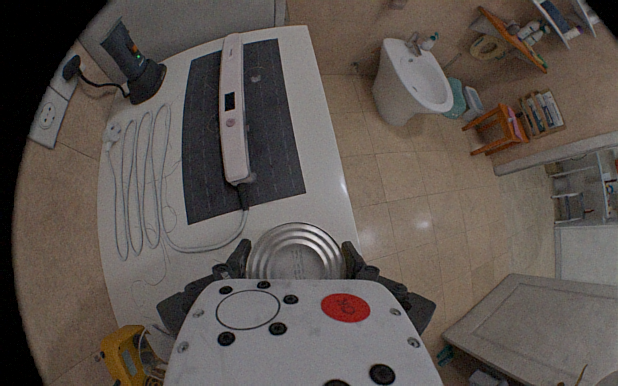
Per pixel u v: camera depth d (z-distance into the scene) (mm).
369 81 1147
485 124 1344
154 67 145
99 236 158
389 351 61
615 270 845
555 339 618
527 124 913
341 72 1076
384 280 133
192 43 180
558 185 1787
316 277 150
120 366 102
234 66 185
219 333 57
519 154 1133
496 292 1346
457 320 1312
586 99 395
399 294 121
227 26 184
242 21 187
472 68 1026
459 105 1246
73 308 77
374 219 1144
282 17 211
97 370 81
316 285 97
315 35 707
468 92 1206
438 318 1264
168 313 74
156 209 190
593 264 1205
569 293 789
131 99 151
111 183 164
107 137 133
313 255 150
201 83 200
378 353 60
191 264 209
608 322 363
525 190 1587
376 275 128
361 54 920
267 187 232
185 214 207
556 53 405
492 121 1203
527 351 699
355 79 1122
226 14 155
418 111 887
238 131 193
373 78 1155
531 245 1607
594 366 285
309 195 247
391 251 1170
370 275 127
